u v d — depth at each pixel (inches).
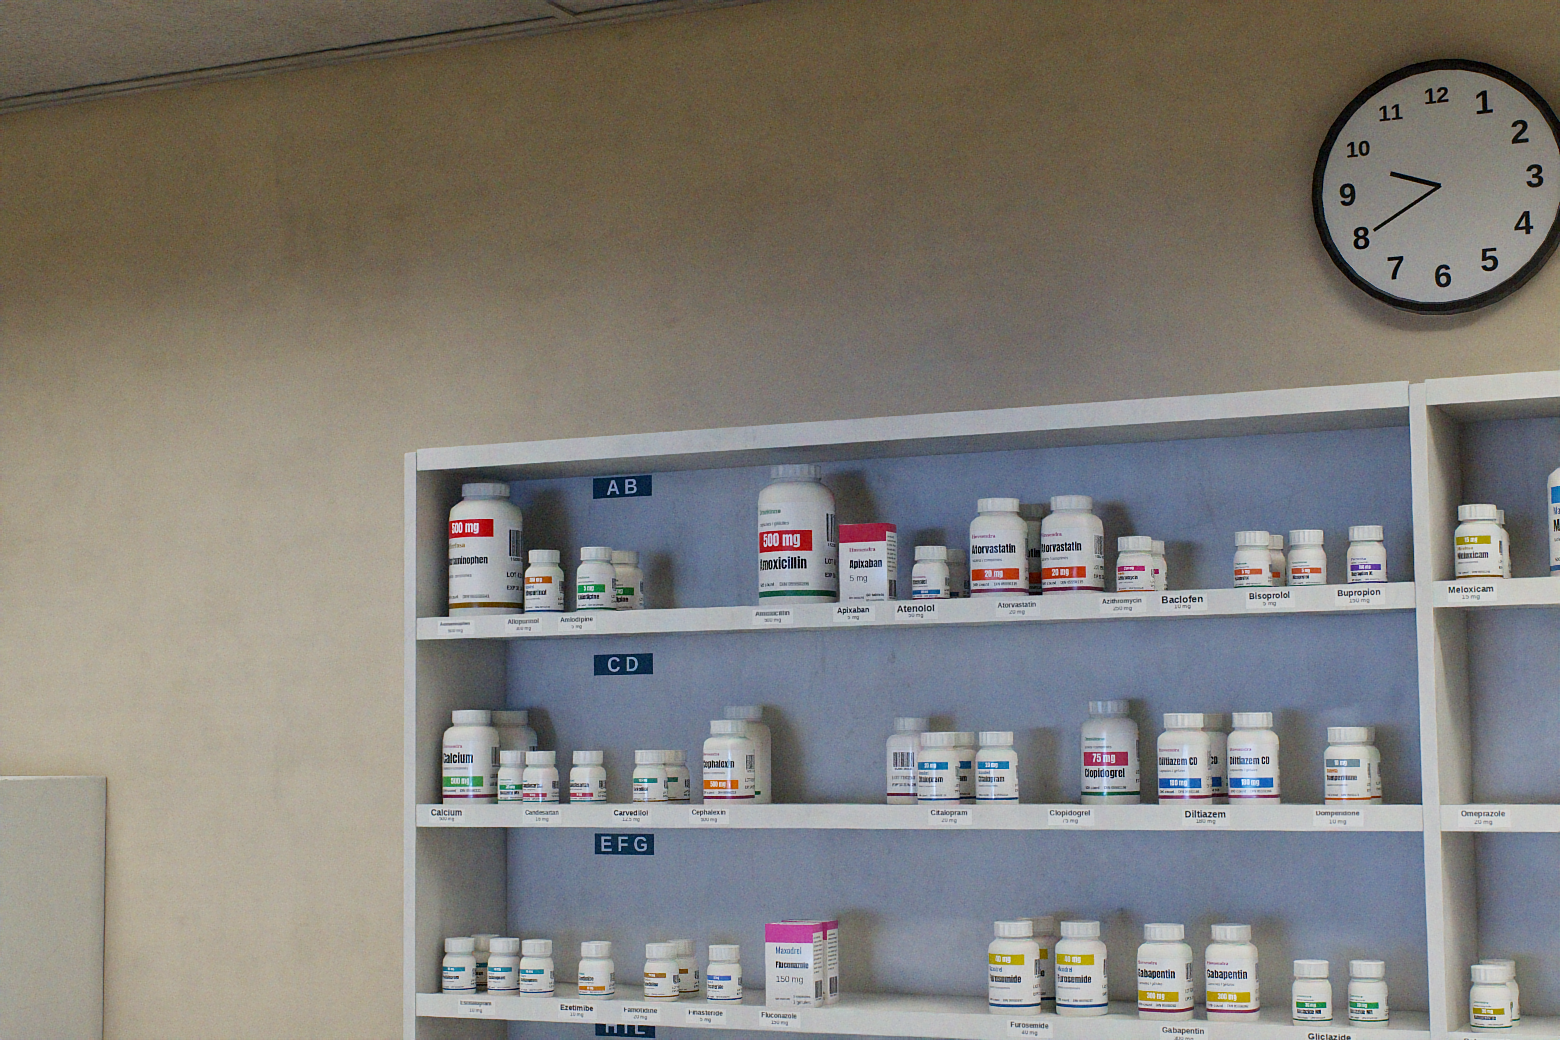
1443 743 105.13
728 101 130.14
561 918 130.48
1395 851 112.90
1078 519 113.10
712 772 119.03
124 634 143.93
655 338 130.88
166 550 143.13
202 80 143.70
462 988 124.10
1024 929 112.65
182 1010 140.23
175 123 145.20
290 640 139.07
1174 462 118.57
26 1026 136.58
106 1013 142.41
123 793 143.09
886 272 125.66
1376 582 106.56
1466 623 112.27
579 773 122.81
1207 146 119.18
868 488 125.06
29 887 137.31
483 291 135.53
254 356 141.58
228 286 142.72
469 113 136.78
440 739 126.69
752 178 129.22
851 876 123.86
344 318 139.20
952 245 124.27
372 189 139.08
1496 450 112.38
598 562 122.63
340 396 138.92
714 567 128.32
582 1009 119.54
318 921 136.89
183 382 143.53
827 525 118.91
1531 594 102.69
